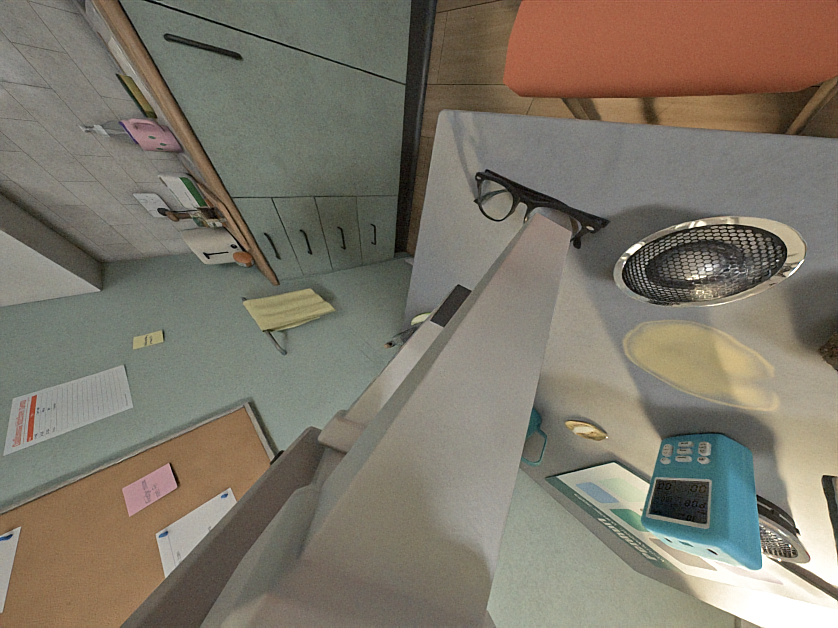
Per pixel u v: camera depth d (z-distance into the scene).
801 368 0.151
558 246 0.056
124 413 0.561
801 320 0.140
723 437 0.197
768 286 0.122
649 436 0.258
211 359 0.711
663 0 0.243
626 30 0.268
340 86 0.678
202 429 0.547
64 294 0.826
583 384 0.284
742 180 0.128
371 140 0.840
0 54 0.598
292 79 0.612
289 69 0.596
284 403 0.633
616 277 0.169
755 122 0.448
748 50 0.226
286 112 0.653
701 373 0.190
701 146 0.132
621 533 0.393
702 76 0.252
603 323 0.226
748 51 0.226
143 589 0.360
